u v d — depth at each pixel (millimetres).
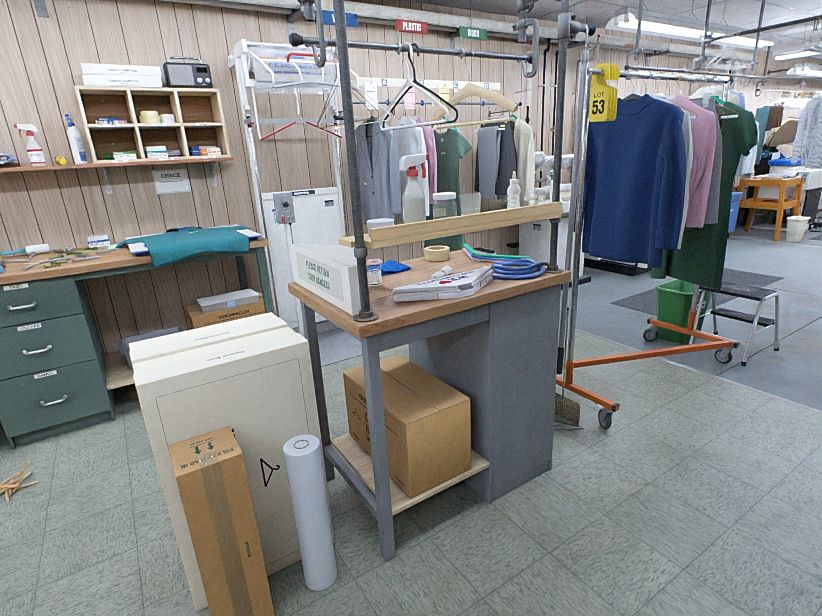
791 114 7646
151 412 1270
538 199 4269
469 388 1824
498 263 1885
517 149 4051
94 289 2983
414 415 1596
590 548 1652
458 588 1527
